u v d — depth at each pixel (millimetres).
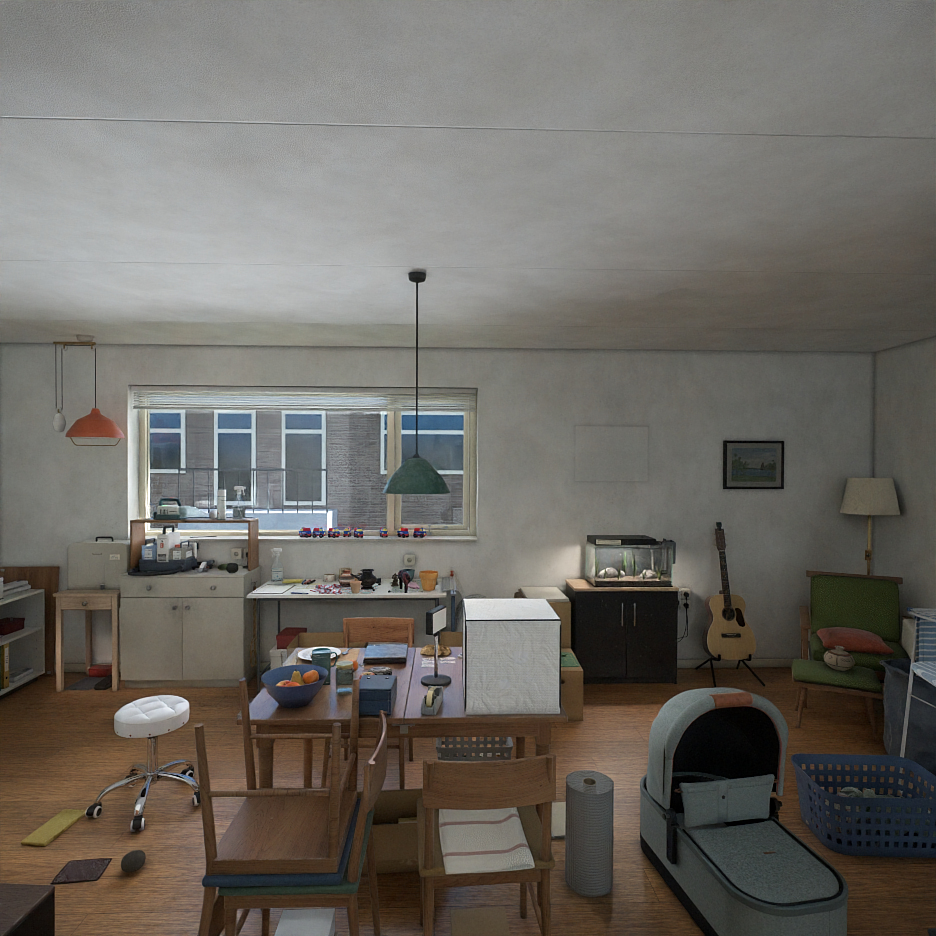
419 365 4890
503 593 4934
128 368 4813
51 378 4794
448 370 4898
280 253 2721
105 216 2322
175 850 2604
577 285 3186
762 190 2079
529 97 1559
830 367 5003
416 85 1512
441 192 2105
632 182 2025
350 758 2062
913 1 1232
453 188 2074
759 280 3087
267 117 1654
